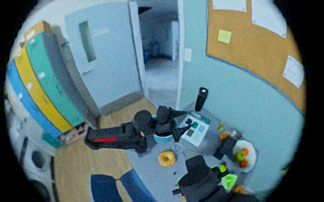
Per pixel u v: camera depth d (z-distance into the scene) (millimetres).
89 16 671
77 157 923
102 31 922
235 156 317
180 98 1021
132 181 507
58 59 663
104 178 364
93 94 1343
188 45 614
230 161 332
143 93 2099
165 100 1954
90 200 415
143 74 1772
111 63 1286
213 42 426
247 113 392
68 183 488
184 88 893
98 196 208
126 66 1471
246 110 396
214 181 68
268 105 236
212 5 269
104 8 716
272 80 182
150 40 4456
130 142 400
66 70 896
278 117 166
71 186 471
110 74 1372
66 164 748
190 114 683
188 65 718
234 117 500
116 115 1704
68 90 851
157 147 507
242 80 372
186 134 551
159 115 288
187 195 73
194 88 776
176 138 289
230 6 191
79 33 729
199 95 604
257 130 324
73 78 1074
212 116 641
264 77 227
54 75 573
